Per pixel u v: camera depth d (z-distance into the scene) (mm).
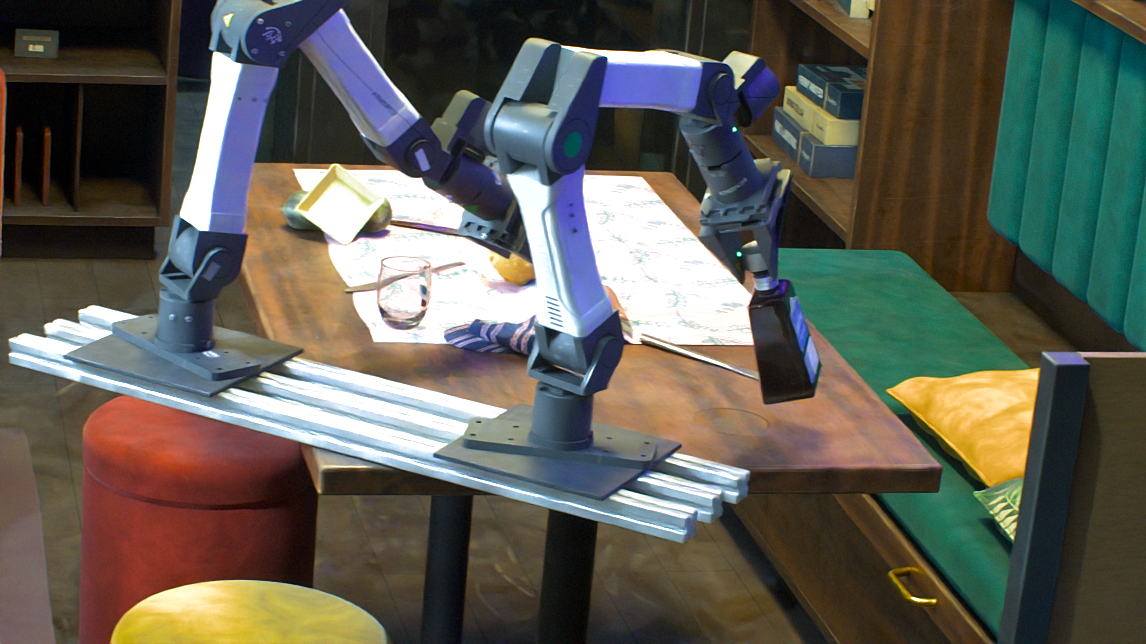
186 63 7556
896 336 4598
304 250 3787
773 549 4654
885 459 3231
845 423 3333
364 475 3072
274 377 3221
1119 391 2208
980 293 5153
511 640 4471
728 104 3074
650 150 6194
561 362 3042
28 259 6078
